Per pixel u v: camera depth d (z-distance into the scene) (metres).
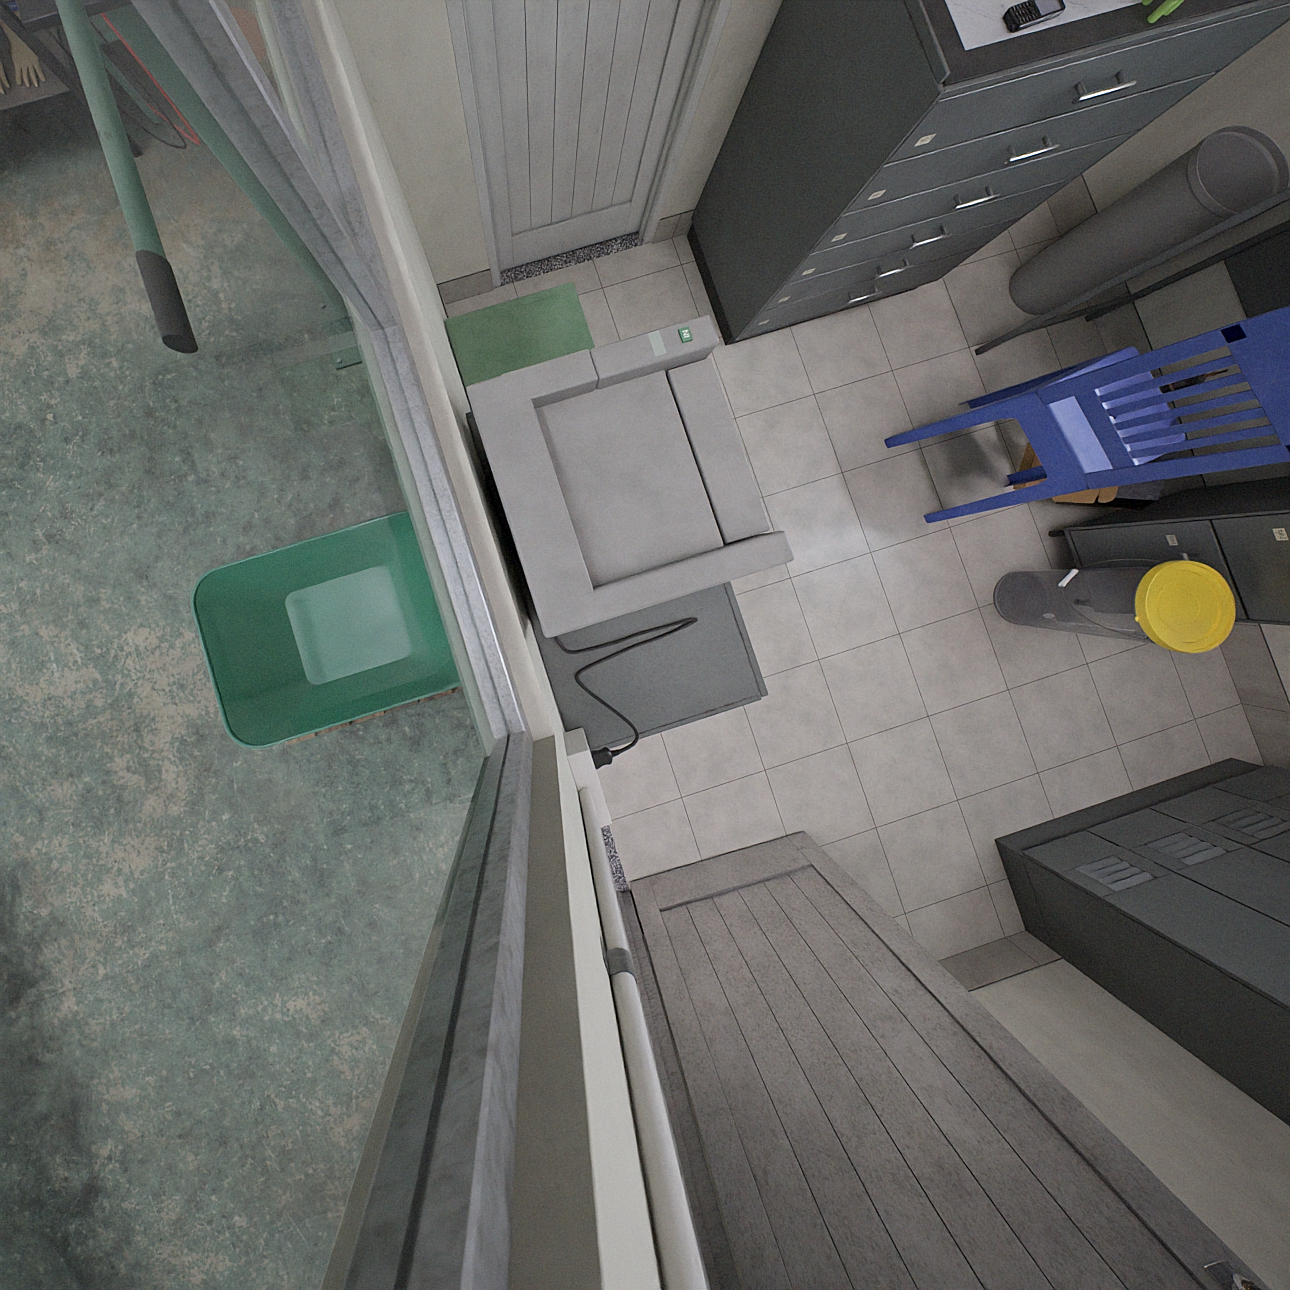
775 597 1.424
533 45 0.869
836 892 1.144
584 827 0.417
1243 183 1.096
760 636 1.417
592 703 0.595
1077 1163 0.612
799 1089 0.776
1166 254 1.010
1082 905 1.169
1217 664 1.422
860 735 1.403
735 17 0.881
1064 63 0.681
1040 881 1.272
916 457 1.450
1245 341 0.708
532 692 0.417
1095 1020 1.127
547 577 0.403
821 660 1.414
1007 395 1.337
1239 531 1.032
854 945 0.996
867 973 0.931
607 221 1.386
